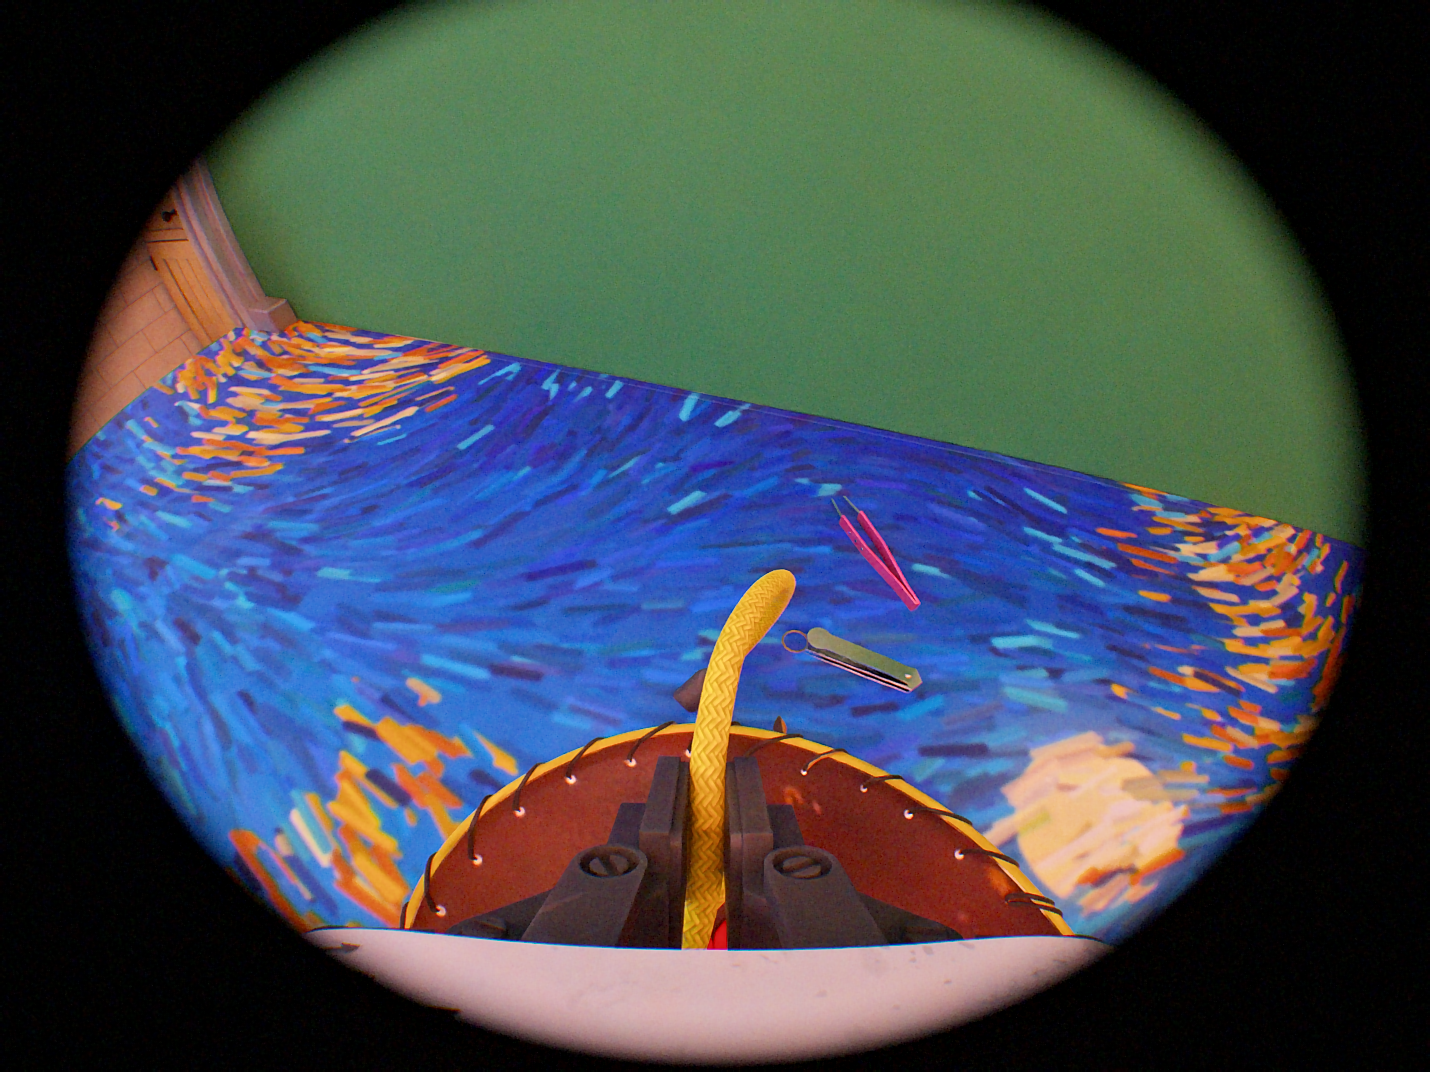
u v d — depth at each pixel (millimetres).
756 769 118
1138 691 270
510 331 431
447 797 223
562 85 273
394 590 293
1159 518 358
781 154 277
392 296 433
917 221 285
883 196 280
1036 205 260
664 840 89
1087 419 350
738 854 90
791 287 338
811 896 74
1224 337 279
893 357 357
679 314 376
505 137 305
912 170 265
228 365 435
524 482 354
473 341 451
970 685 271
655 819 94
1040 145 238
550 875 183
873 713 260
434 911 161
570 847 188
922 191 272
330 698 249
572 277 375
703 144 283
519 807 188
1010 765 243
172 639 261
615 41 249
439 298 422
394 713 247
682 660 275
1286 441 312
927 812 192
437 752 236
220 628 269
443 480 352
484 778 230
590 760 199
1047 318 306
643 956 53
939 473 378
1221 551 339
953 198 270
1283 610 306
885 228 293
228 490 337
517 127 298
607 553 318
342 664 262
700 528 334
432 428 386
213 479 343
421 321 448
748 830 90
